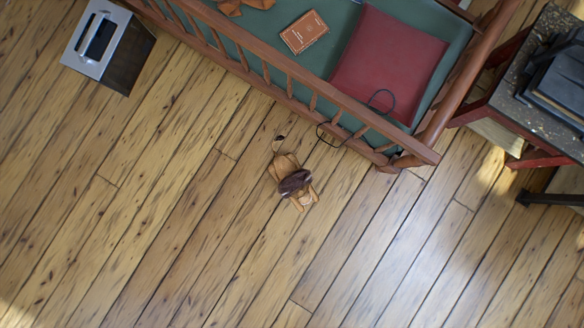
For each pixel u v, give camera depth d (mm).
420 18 1714
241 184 2121
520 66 1541
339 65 1635
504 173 2125
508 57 1882
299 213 2115
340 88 1640
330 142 2131
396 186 2121
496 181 2123
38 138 2129
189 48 2151
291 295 2096
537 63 1482
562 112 1484
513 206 2122
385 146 1541
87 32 1748
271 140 2131
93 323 2089
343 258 2105
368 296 2096
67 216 2112
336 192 2119
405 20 1714
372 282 2099
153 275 2099
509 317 2093
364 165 2125
